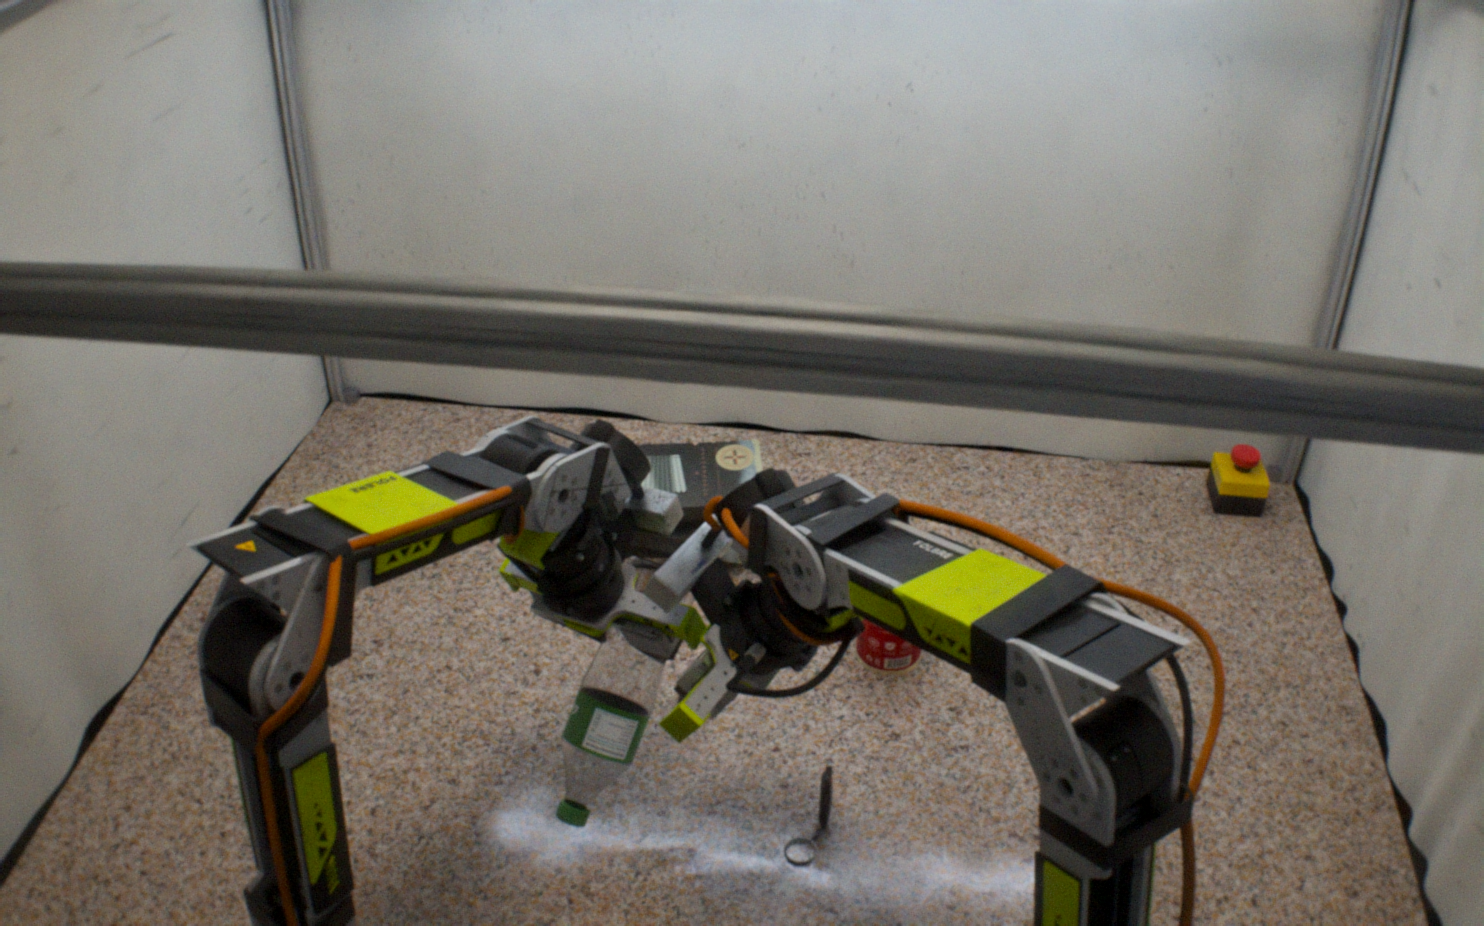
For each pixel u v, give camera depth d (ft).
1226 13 4.088
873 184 4.720
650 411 5.441
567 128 4.760
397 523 2.302
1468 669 3.241
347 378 5.572
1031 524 4.850
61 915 3.089
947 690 4.073
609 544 3.088
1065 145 4.506
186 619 4.260
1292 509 4.935
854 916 3.300
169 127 3.964
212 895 3.233
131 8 3.589
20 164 3.160
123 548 3.937
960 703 4.021
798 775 3.755
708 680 2.841
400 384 5.602
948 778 3.742
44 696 3.467
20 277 1.188
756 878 3.414
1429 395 0.995
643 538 4.581
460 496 2.502
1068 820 1.998
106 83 3.523
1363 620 4.169
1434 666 3.480
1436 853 3.285
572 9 4.467
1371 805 3.556
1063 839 2.052
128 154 3.730
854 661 4.193
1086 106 4.402
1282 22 4.082
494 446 2.752
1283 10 4.054
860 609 2.406
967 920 3.280
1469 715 3.222
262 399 4.906
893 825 3.584
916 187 4.672
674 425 5.424
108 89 3.542
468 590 4.468
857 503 2.661
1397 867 3.331
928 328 1.082
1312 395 1.015
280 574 2.047
